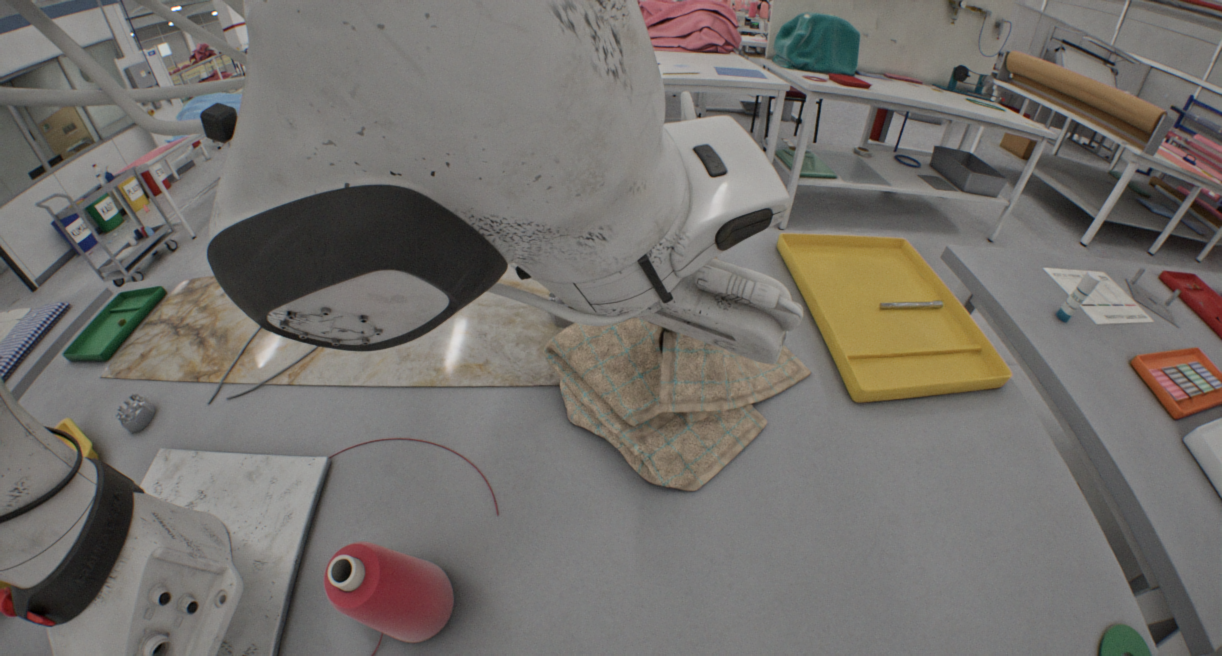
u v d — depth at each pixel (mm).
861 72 1881
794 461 350
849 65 1686
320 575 275
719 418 375
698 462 349
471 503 331
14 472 107
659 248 156
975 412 369
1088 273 410
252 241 89
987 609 230
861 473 335
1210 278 574
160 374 434
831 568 278
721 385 363
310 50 55
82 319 579
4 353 436
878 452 349
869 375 412
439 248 105
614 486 342
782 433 372
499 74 69
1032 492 293
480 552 300
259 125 72
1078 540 248
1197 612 158
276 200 87
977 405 375
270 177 82
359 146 78
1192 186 3290
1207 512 217
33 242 2247
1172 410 315
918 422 368
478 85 69
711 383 358
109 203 3001
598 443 373
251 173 81
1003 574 247
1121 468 287
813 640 241
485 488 341
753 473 345
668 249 162
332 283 95
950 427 359
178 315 534
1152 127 1371
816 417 382
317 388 422
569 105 82
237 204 87
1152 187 2875
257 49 57
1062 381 385
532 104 78
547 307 187
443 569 288
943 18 1631
